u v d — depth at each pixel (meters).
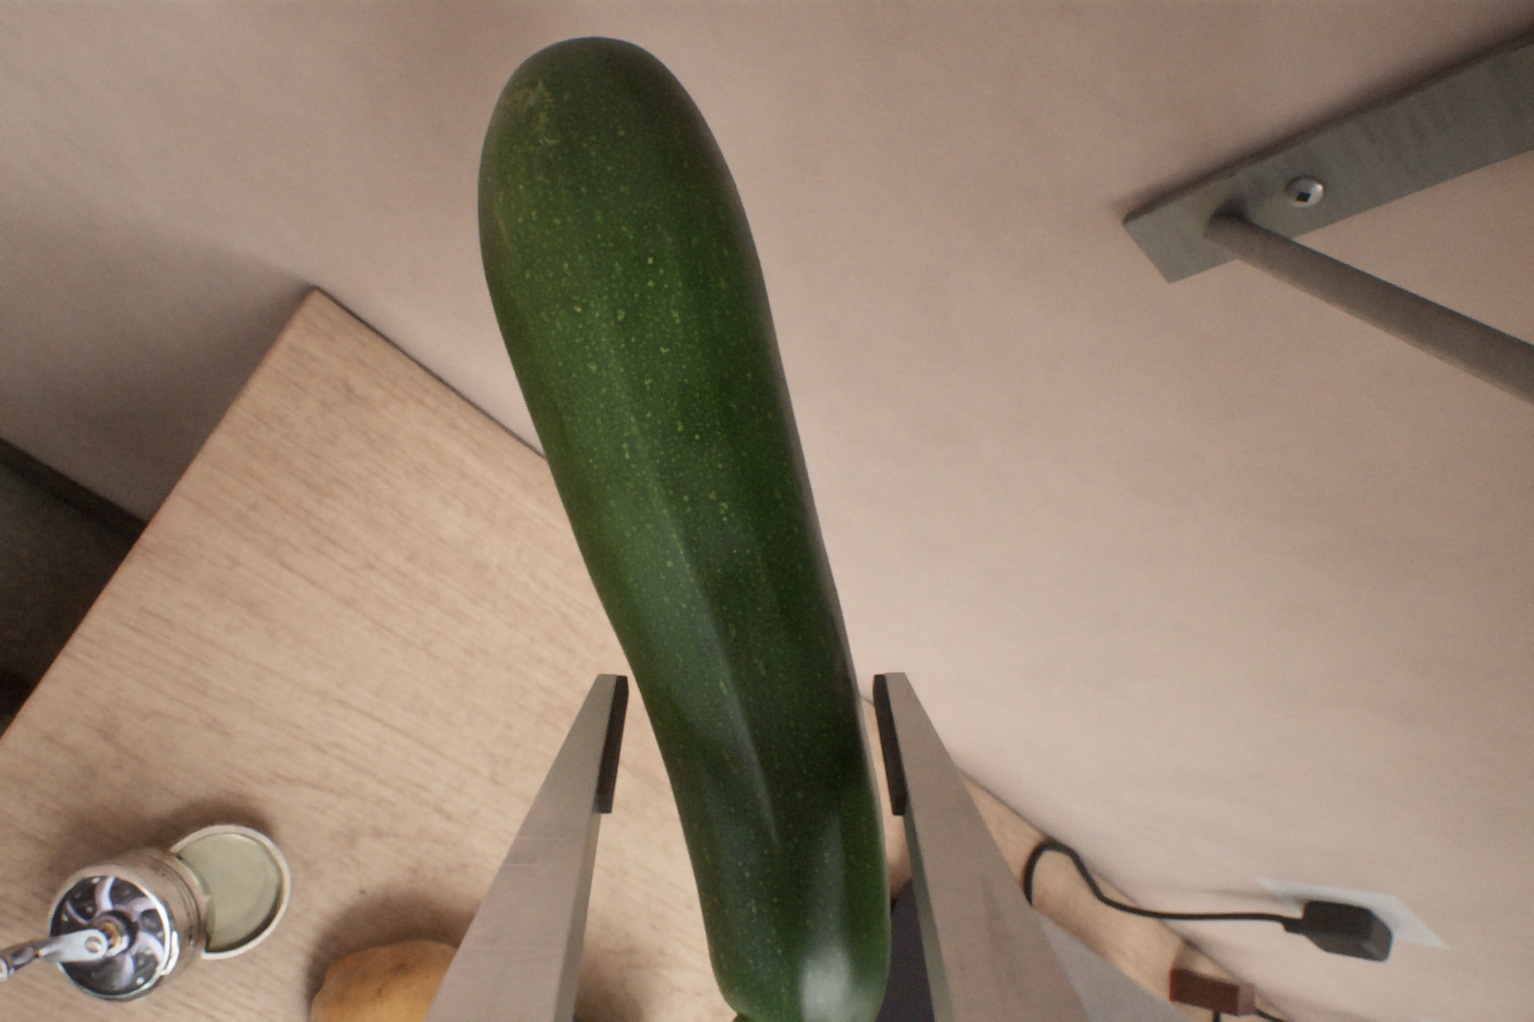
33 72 0.426
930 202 0.290
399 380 0.499
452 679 0.506
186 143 0.424
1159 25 0.222
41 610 1.141
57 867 0.413
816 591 0.176
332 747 0.473
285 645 0.464
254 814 0.453
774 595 0.172
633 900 0.554
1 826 0.403
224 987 0.443
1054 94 0.246
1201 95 0.232
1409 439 0.292
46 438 0.969
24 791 0.408
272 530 0.464
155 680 0.435
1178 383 0.310
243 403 0.460
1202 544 0.374
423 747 0.496
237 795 0.450
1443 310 0.187
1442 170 0.218
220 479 0.453
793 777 0.169
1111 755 0.574
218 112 0.396
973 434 0.374
